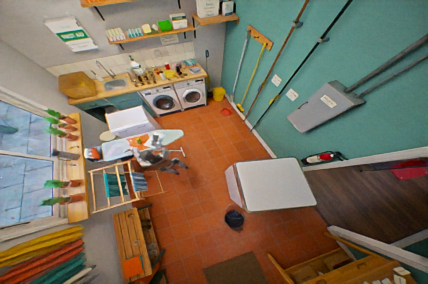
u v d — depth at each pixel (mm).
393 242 1806
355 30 795
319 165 1490
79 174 1348
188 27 1636
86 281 984
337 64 946
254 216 1973
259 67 1654
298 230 1886
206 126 2683
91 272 1153
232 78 2385
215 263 1746
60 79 1800
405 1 615
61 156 1271
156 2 1448
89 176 1605
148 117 1913
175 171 2082
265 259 1755
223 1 1542
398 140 844
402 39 667
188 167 2317
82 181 1317
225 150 2446
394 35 683
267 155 2387
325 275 1228
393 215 1944
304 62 1099
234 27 1732
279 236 1860
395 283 1090
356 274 1134
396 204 2005
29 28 1364
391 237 1830
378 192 2083
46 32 1426
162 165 1354
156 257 1665
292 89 1372
